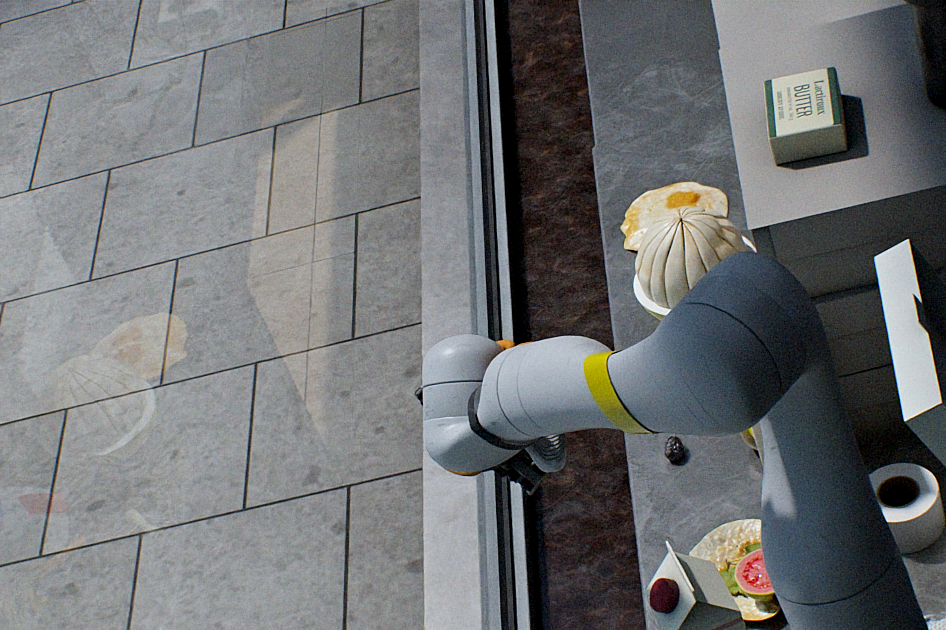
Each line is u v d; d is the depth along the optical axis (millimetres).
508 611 2851
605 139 2825
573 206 3549
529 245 3506
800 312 1347
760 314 1333
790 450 1419
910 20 2217
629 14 3032
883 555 1430
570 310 3352
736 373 1313
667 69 2903
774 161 2098
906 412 1849
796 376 1359
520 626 2834
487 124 3718
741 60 2252
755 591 2083
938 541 2108
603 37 3008
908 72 2151
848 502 1411
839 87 2139
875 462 2212
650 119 2829
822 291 2098
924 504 2084
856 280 2088
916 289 1943
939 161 2033
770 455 1438
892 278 1975
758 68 2232
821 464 1410
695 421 1356
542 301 3388
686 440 2317
